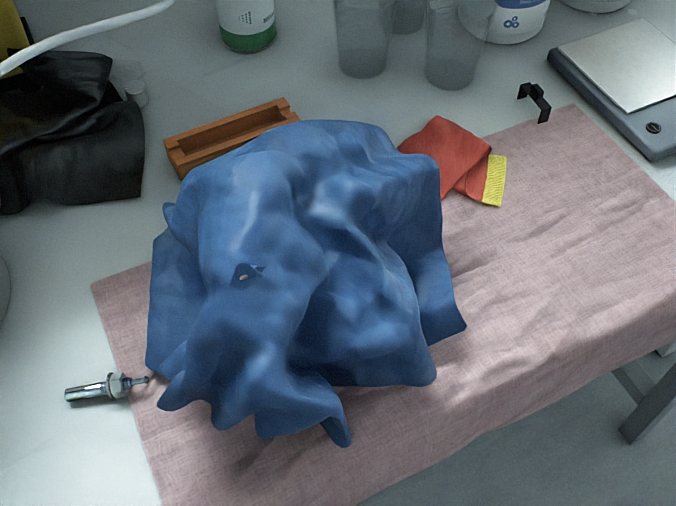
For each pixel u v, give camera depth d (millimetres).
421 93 772
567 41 828
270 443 533
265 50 813
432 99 766
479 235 654
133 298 610
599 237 654
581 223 664
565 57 779
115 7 859
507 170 703
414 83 781
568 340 587
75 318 599
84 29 547
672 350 1569
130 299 609
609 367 652
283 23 843
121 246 644
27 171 659
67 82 703
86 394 546
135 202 676
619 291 616
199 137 704
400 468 576
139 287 616
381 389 560
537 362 578
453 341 587
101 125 719
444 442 581
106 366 573
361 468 541
